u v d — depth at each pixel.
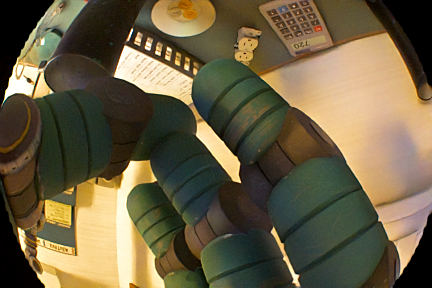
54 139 0.050
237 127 0.067
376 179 0.300
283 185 0.056
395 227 0.307
